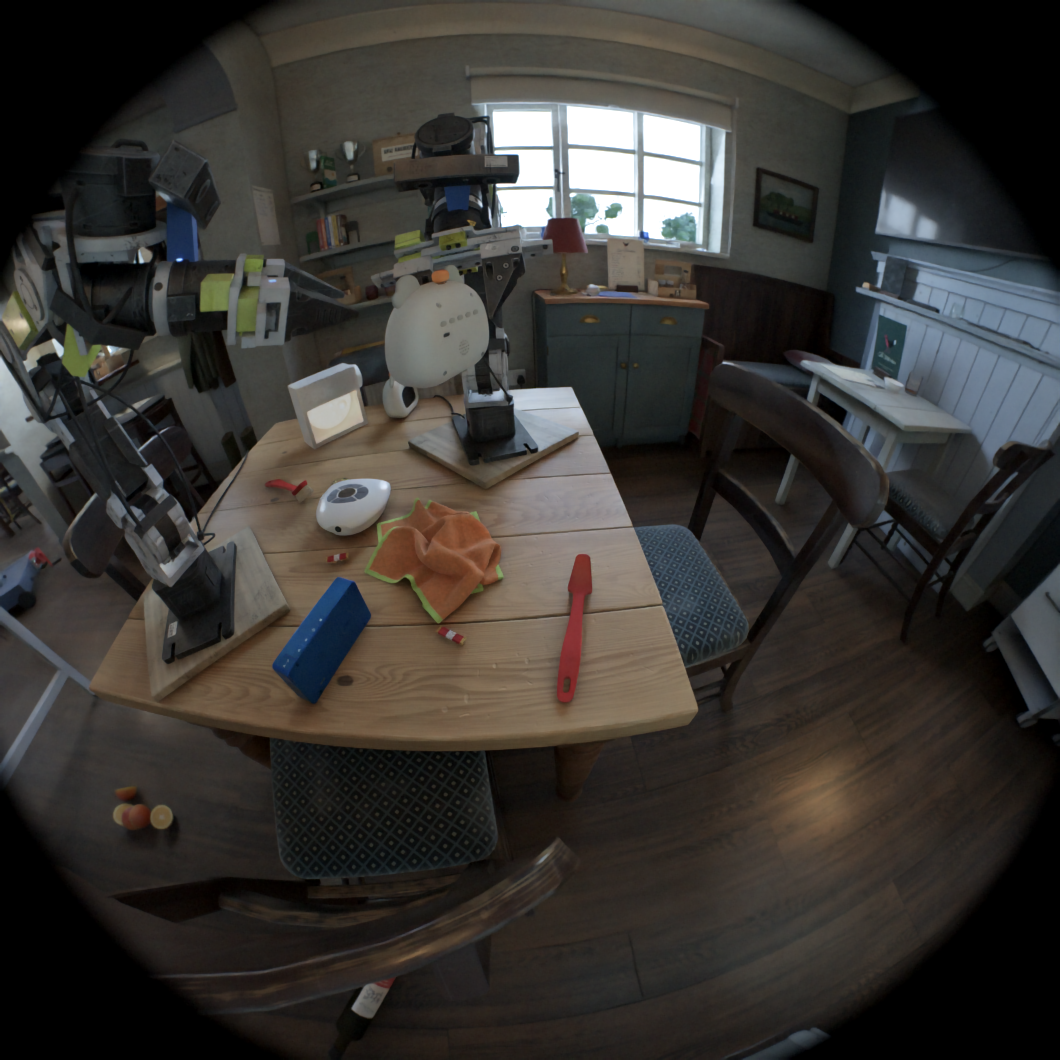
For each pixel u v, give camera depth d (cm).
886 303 127.0
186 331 19.9
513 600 47.5
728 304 202.7
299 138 114.1
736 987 44.3
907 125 76.8
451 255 35.6
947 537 89.3
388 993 47.1
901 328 112.3
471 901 13.9
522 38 98.2
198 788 80.5
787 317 208.8
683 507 183.0
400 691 38.1
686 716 35.3
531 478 67.8
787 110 119.6
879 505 42.8
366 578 50.8
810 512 176.8
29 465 130.2
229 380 159.0
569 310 170.6
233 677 37.8
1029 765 58.7
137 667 36.6
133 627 42.0
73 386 24.6
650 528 98.0
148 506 33.1
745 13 72.5
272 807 81.6
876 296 129.7
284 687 37.6
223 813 76.4
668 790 88.7
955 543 92.0
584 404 204.9
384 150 117.9
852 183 138.4
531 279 190.1
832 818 71.4
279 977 9.2
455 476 69.1
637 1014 43.4
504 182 30.2
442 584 48.9
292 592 48.9
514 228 33.9
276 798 48.0
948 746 74.8
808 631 123.1
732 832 76.0
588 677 39.1
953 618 113.0
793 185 150.8
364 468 73.3
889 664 105.1
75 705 91.0
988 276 77.6
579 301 166.3
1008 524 92.0
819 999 37.4
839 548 139.6
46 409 22.5
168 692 34.3
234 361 148.2
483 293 60.5
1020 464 59.1
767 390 69.3
